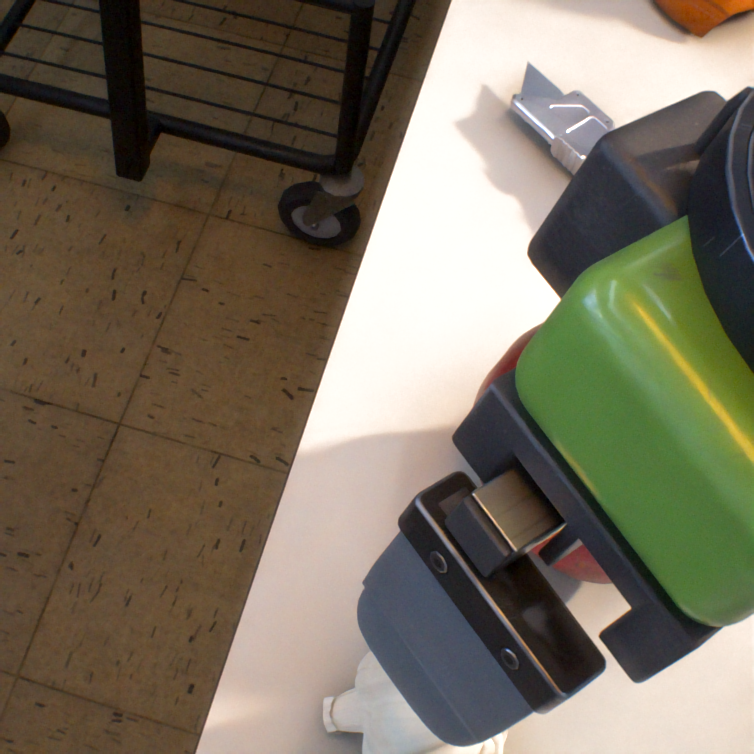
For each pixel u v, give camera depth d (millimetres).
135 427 1406
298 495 445
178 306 1489
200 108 1644
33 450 1380
